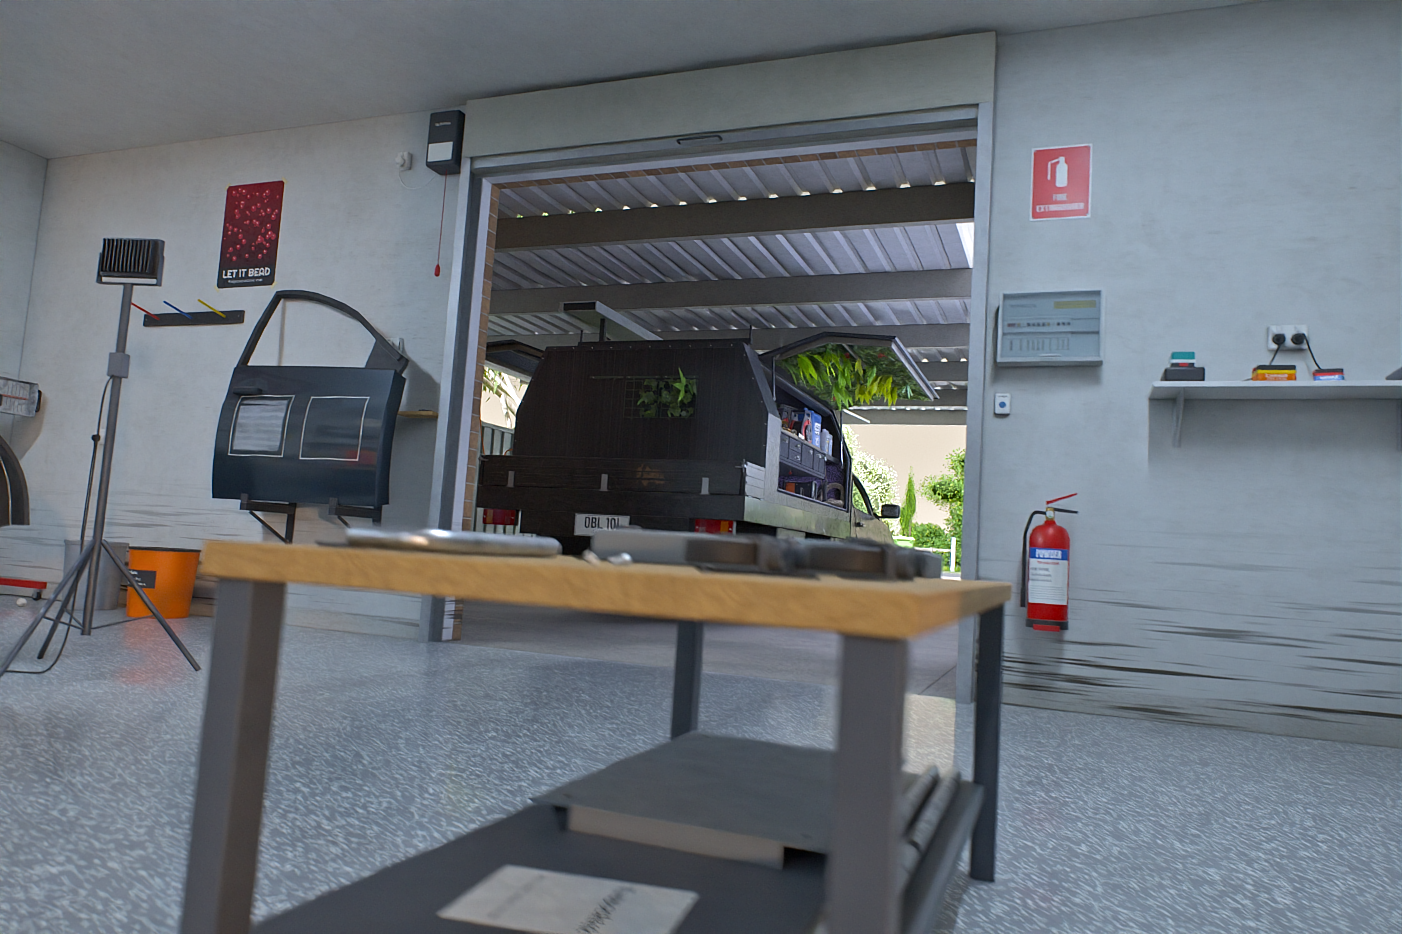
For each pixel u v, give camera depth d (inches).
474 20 159.57
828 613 24.03
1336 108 135.70
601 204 228.23
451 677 134.13
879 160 193.51
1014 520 145.04
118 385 121.30
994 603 48.22
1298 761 110.31
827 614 24.04
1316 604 129.99
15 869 51.84
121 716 93.55
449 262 187.75
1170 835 74.13
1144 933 53.04
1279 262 136.13
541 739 95.38
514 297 308.94
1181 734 124.78
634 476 230.32
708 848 43.07
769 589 24.64
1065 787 88.76
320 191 201.65
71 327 224.45
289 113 199.85
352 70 179.52
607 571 26.35
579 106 176.01
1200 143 141.55
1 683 107.23
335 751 84.47
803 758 59.92
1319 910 58.77
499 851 41.80
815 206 212.86
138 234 219.85
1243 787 93.86
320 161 202.57
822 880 40.70
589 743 94.93
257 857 31.79
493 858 40.82
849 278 269.74
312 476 178.05
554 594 26.84
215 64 180.59
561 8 154.36
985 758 61.14
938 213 202.85
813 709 126.05
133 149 223.59
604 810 45.11
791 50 162.62
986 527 146.37
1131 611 137.97
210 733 31.20
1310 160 136.15
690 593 25.40
